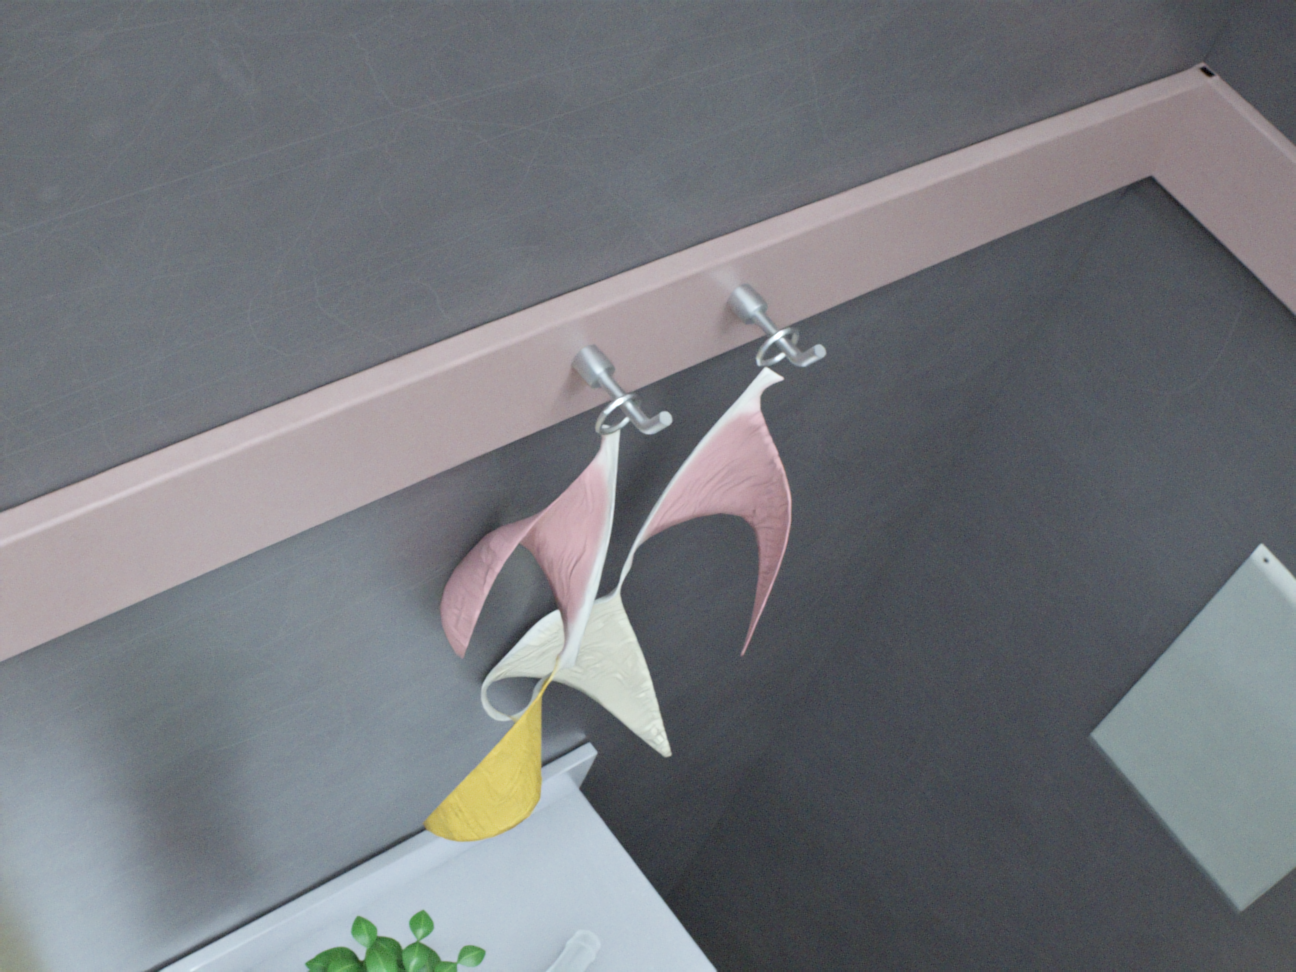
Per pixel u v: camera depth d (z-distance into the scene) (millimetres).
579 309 953
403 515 1049
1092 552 1547
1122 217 1382
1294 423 1317
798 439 1348
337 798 1347
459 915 1564
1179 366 1391
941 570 1722
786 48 898
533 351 950
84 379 763
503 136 811
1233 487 1390
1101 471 1504
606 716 1597
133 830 1165
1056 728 1667
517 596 1251
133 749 1072
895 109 1023
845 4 898
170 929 1351
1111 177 1273
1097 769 1640
